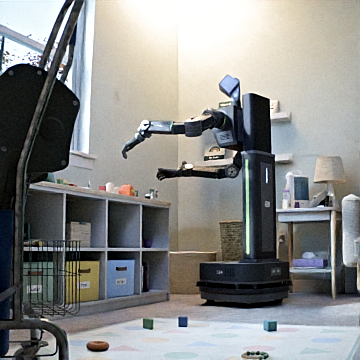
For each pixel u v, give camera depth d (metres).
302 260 3.217
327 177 3.280
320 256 3.488
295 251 3.581
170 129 2.664
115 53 3.384
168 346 1.601
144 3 3.775
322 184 3.543
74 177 2.929
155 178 3.777
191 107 4.127
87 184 3.037
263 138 2.886
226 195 3.891
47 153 1.028
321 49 3.651
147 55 3.774
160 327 1.990
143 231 3.206
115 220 2.915
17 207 0.939
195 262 3.482
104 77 3.254
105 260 2.515
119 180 3.349
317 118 3.613
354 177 3.437
